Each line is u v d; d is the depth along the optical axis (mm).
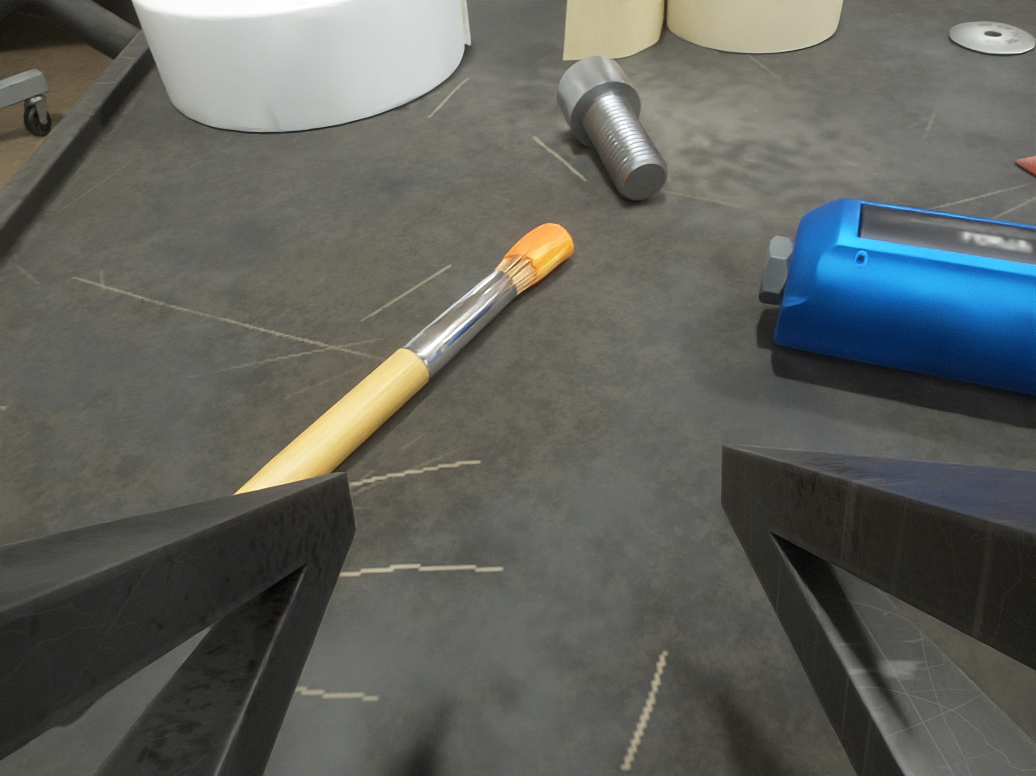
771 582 98
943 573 60
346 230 292
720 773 151
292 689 93
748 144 318
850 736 80
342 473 112
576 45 379
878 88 346
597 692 164
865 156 306
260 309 262
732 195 292
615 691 163
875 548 71
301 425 223
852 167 301
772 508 95
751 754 153
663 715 159
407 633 176
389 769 155
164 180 328
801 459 91
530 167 315
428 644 174
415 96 364
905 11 406
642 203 292
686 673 165
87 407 234
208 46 326
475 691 165
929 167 298
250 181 322
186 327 258
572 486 202
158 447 221
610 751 155
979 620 56
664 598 178
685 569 183
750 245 269
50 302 273
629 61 381
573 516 195
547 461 208
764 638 169
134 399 235
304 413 226
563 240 260
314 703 166
